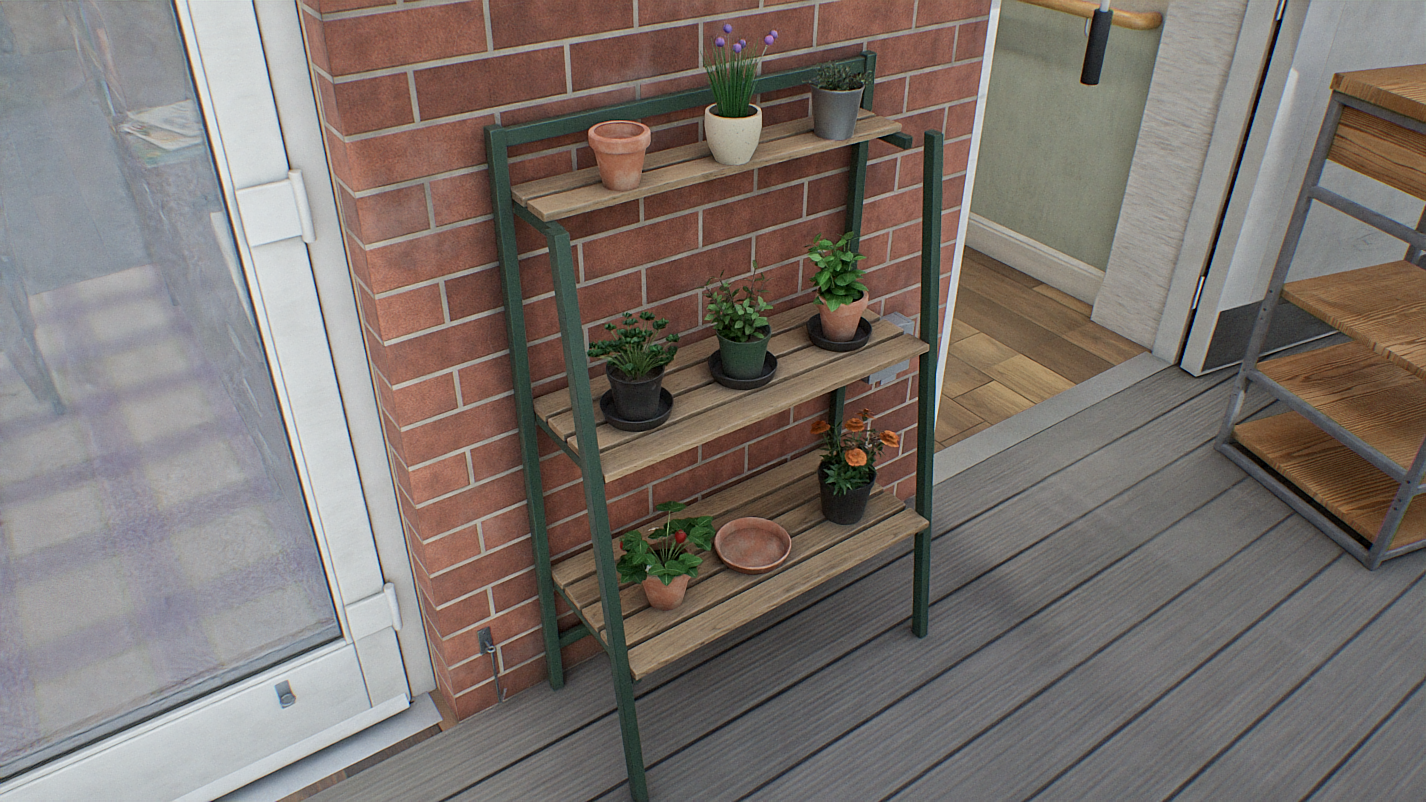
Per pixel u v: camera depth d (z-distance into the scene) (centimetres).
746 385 163.7
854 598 217.4
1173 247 288.6
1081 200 321.3
